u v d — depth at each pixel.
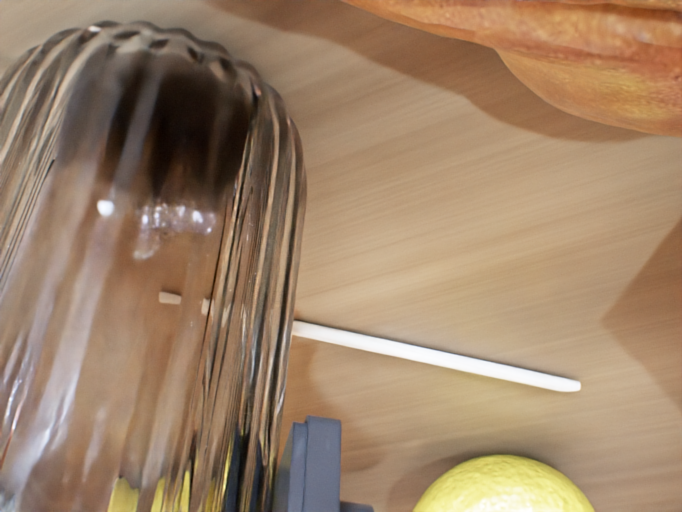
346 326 0.246
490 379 0.265
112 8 0.161
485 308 0.233
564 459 0.308
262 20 0.161
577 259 0.213
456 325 0.241
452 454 0.311
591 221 0.201
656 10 0.105
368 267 0.222
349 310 0.239
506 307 0.232
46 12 0.163
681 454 0.297
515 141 0.182
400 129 0.181
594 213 0.198
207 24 0.163
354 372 0.267
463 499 0.284
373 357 0.259
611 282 0.220
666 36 0.105
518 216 0.201
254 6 0.159
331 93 0.174
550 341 0.244
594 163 0.185
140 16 0.162
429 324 0.242
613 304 0.227
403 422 0.293
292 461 0.127
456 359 0.251
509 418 0.285
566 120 0.176
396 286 0.228
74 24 0.165
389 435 0.302
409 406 0.283
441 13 0.113
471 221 0.204
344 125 0.181
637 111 0.119
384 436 0.303
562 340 0.244
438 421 0.291
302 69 0.170
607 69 0.111
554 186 0.192
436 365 0.260
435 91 0.172
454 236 0.209
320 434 0.130
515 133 0.180
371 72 0.169
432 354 0.250
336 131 0.183
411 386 0.272
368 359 0.260
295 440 0.130
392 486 0.340
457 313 0.236
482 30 0.111
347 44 0.164
